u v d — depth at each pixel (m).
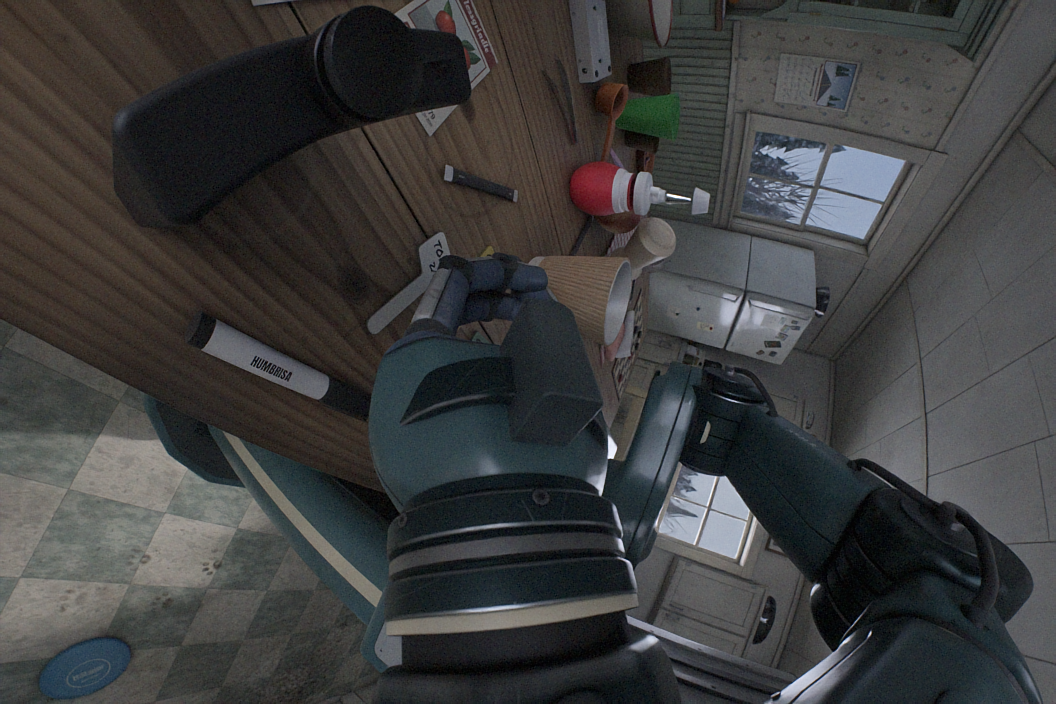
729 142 1.877
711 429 0.300
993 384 0.920
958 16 0.593
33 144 0.052
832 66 1.167
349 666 1.289
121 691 0.427
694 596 2.086
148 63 0.072
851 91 1.206
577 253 0.523
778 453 0.223
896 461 1.530
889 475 0.139
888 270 1.886
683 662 0.251
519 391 0.075
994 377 0.920
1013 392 0.805
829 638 0.118
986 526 0.771
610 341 0.399
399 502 0.078
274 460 0.378
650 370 2.831
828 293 1.966
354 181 0.181
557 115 0.357
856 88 1.180
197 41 0.083
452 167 0.243
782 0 1.031
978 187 1.081
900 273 1.836
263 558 0.841
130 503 0.489
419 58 0.059
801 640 1.709
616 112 0.445
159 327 0.109
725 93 1.613
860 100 1.214
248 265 0.142
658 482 0.299
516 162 0.319
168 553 0.570
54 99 0.053
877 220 1.751
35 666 0.287
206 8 0.079
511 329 0.088
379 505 0.388
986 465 0.862
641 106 0.471
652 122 0.475
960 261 1.233
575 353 0.075
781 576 2.172
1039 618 0.462
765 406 0.290
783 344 2.260
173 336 0.116
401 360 0.088
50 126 0.054
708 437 0.302
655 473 0.303
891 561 0.103
